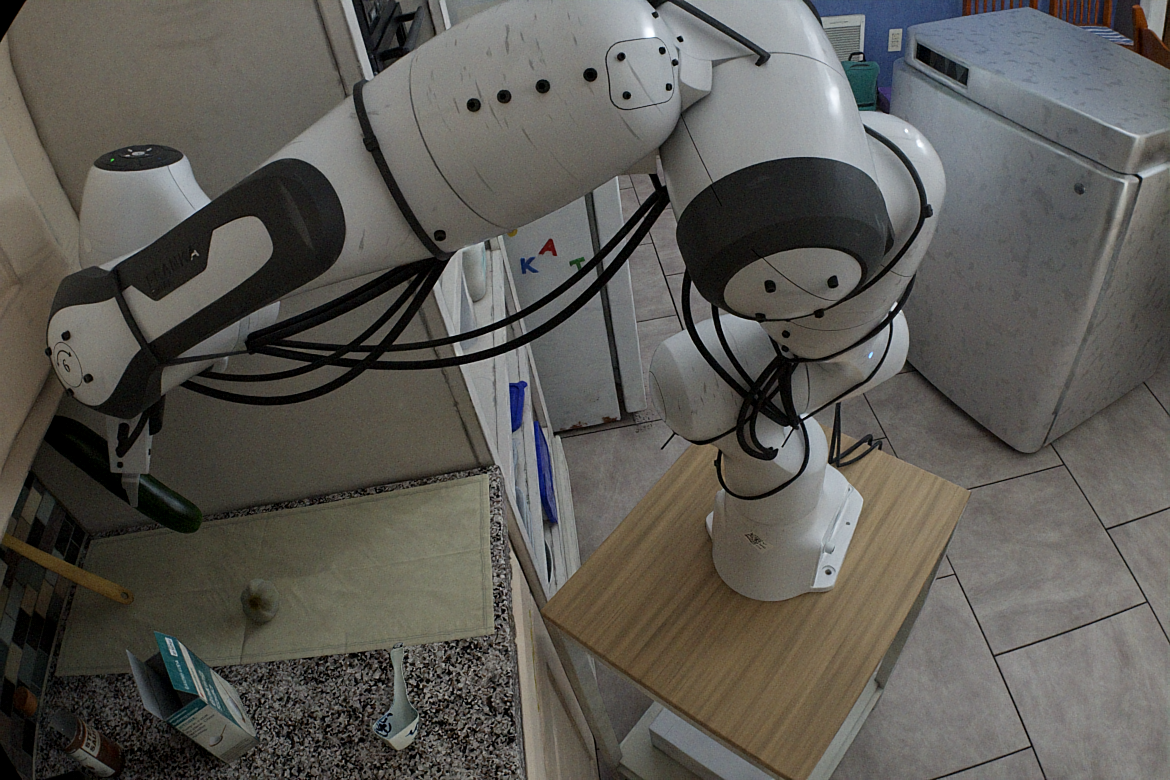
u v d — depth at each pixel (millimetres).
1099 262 1384
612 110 305
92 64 491
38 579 766
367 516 863
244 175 595
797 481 723
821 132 318
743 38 330
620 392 2247
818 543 812
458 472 898
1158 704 1313
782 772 713
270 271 337
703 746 1227
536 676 900
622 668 826
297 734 669
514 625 831
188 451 815
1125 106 1282
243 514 889
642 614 872
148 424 569
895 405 2065
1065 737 1323
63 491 832
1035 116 1374
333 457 856
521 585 896
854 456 1000
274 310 500
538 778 723
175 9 481
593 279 1774
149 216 447
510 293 1532
